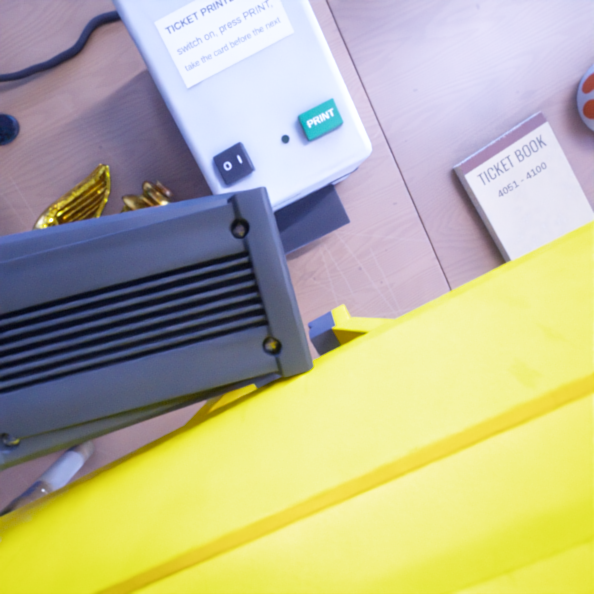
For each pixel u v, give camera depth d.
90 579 0.056
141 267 0.075
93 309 0.076
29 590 0.061
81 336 0.079
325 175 0.290
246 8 0.266
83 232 0.081
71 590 0.056
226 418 0.078
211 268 0.076
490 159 0.397
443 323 0.067
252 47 0.270
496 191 0.403
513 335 0.055
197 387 0.078
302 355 0.077
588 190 0.420
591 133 0.410
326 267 0.425
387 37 0.387
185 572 0.051
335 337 0.115
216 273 0.079
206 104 0.276
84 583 0.056
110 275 0.075
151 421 0.449
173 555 0.052
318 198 0.374
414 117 0.401
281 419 0.067
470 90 0.398
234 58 0.271
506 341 0.054
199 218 0.075
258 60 0.272
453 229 0.422
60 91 0.385
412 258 0.426
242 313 0.080
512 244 0.414
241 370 0.078
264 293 0.075
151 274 0.076
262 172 0.285
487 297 0.067
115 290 0.079
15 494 0.459
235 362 0.078
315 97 0.278
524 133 0.394
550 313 0.055
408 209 0.417
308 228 0.379
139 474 0.076
